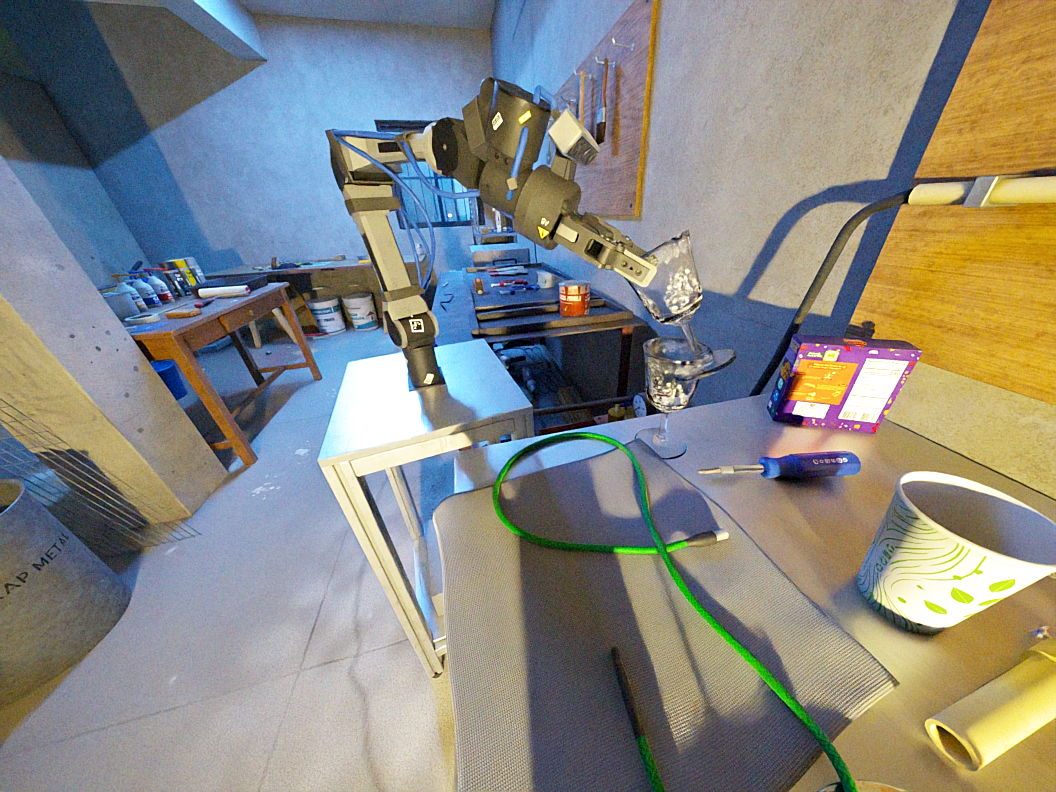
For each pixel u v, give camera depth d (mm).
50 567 919
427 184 405
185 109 2881
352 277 3815
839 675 229
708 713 215
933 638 247
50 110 2666
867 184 478
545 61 1735
